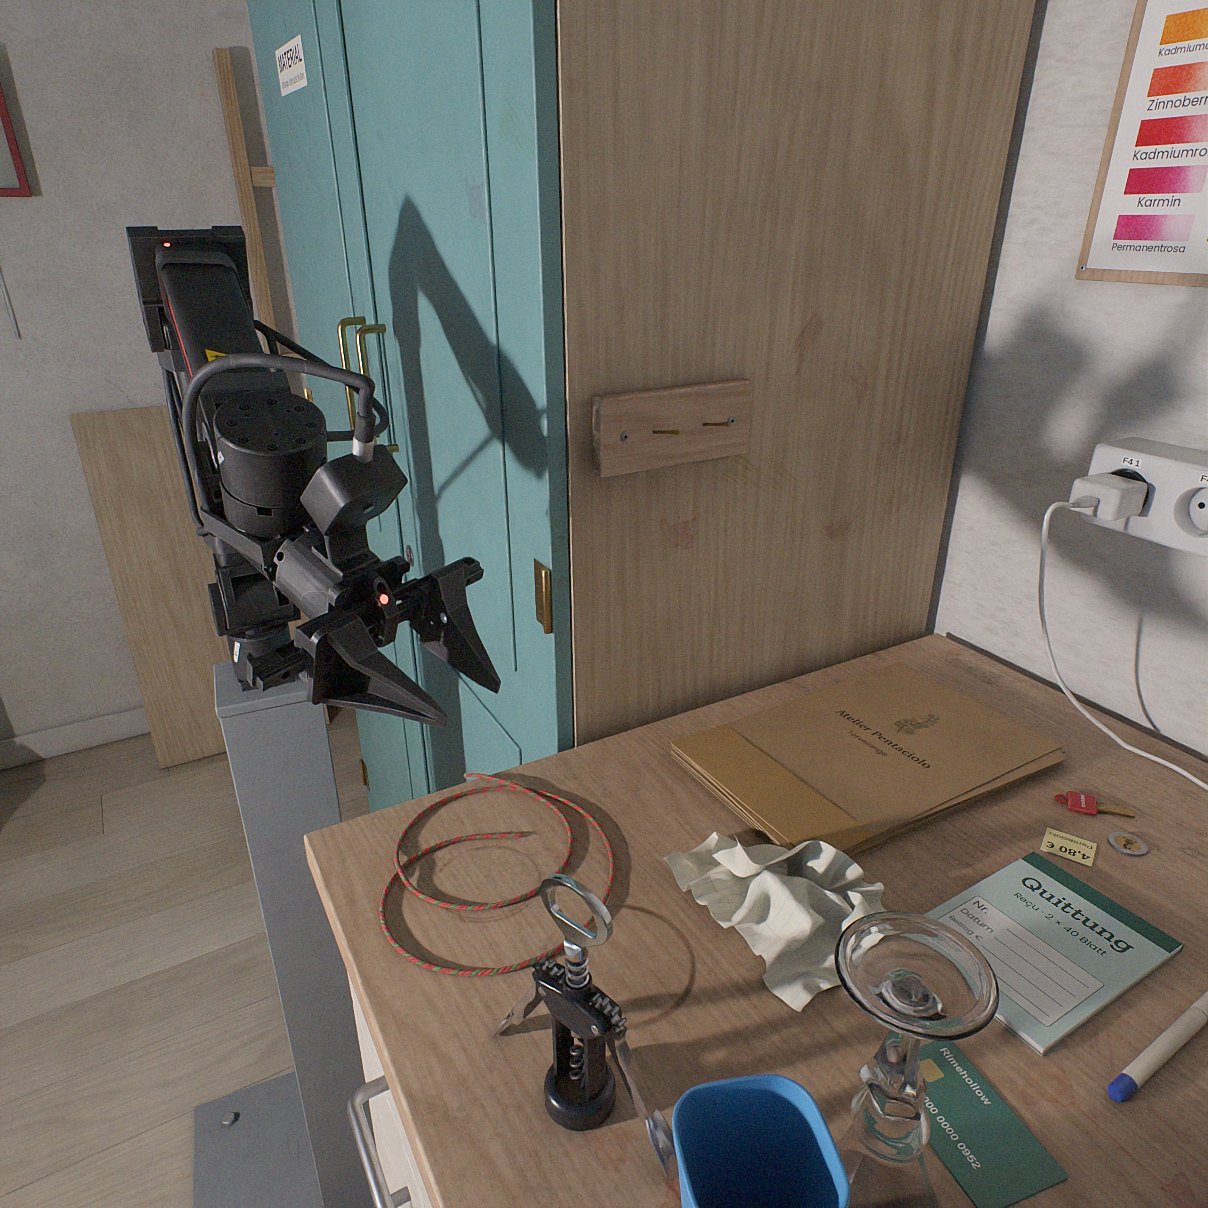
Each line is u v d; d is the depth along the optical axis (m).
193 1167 1.315
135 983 1.634
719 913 0.599
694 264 0.695
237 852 1.954
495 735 0.955
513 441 0.748
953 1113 0.478
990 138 0.795
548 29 0.582
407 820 0.705
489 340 0.738
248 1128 1.366
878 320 0.809
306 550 0.535
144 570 2.144
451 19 0.670
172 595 2.182
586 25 0.590
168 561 2.165
